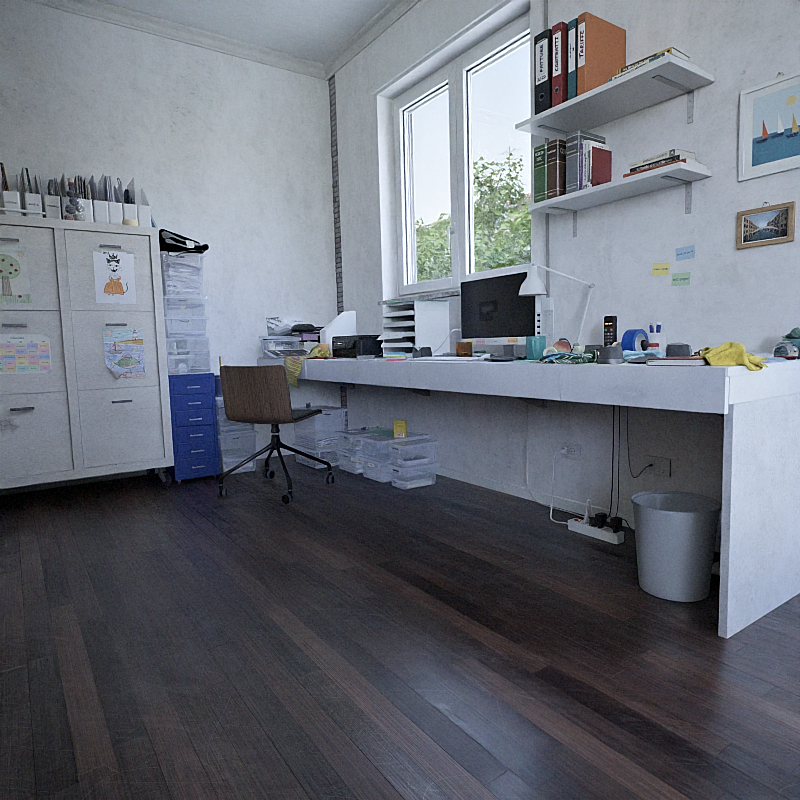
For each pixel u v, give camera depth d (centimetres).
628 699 133.7
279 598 192.4
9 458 305.3
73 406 320.0
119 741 124.1
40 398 311.5
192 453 363.9
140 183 376.5
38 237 306.3
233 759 117.7
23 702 138.9
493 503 297.9
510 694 136.8
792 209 192.2
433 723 127.2
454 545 238.0
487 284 289.6
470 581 201.9
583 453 272.6
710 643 157.0
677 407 160.8
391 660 152.9
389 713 131.0
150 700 138.3
